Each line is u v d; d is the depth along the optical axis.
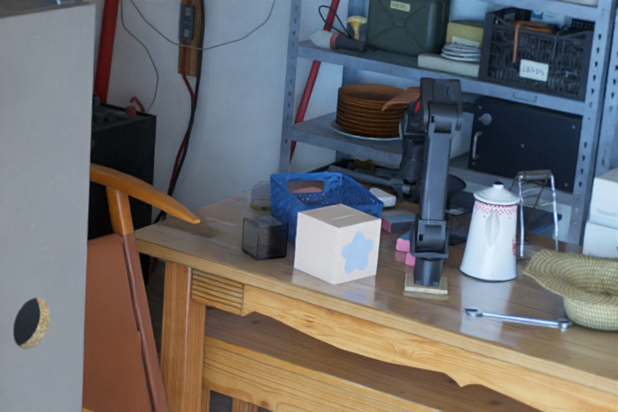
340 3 4.996
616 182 3.486
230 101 5.327
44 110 2.185
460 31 4.499
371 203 3.609
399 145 4.632
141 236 3.542
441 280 3.368
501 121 4.333
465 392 3.672
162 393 3.340
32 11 2.131
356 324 3.292
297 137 4.719
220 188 5.433
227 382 3.903
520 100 4.276
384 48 4.647
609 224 3.517
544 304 3.301
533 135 4.287
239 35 5.246
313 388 3.755
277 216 3.664
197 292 3.512
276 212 3.670
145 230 3.586
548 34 4.212
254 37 5.213
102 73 5.477
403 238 3.581
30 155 2.182
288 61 4.675
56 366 2.342
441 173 3.283
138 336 3.300
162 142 5.534
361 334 3.291
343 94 4.663
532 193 4.316
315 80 4.939
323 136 4.669
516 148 4.325
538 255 3.317
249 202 3.859
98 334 3.217
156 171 5.579
